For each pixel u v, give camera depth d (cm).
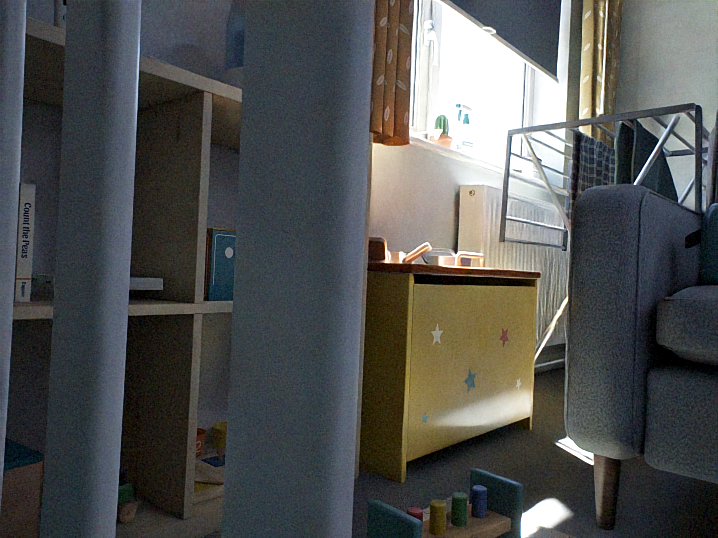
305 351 9.4
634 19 296.2
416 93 221.9
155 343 95.9
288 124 9.8
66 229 15.5
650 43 290.8
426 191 194.7
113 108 14.5
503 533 83.2
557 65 287.2
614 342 94.2
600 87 268.2
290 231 9.7
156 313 84.2
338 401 9.3
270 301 10.0
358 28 9.4
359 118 9.4
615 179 174.8
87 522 14.4
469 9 220.7
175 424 91.1
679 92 281.4
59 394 15.4
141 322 99.1
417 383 120.7
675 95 282.4
